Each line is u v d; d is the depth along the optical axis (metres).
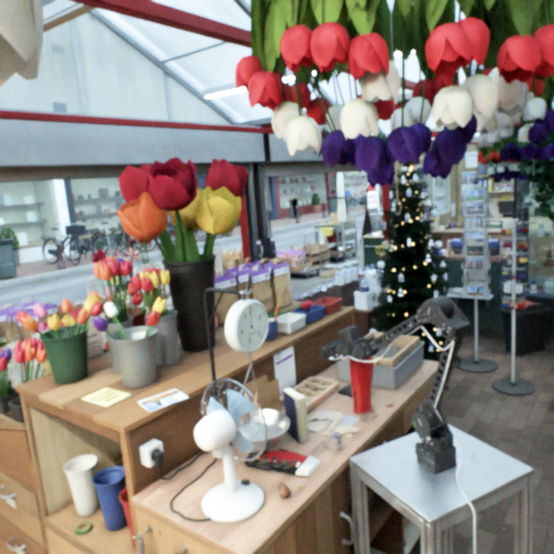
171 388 1.831
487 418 3.715
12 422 2.078
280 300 2.853
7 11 0.219
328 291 4.650
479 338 5.463
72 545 1.946
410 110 1.131
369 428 1.926
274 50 0.885
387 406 2.091
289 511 1.477
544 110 1.455
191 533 1.436
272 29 0.877
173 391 1.798
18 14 0.224
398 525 2.244
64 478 2.129
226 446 1.475
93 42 3.500
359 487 1.704
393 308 4.032
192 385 1.844
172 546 1.523
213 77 4.015
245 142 4.376
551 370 4.484
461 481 1.541
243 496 1.507
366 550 1.756
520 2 0.741
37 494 2.067
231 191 2.216
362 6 0.709
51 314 4.506
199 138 3.929
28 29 0.229
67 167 3.228
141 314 2.173
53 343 1.890
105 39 3.575
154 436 1.667
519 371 4.515
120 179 2.187
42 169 3.096
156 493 1.613
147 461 1.604
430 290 3.914
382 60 0.715
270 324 2.267
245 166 4.646
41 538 2.114
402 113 0.844
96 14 3.460
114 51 3.639
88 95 3.488
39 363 2.058
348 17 0.727
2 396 2.196
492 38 1.045
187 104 4.231
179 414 1.753
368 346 1.798
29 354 2.009
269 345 2.233
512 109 0.936
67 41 3.346
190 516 1.487
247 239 4.895
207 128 3.620
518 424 3.597
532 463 3.116
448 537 1.967
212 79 4.048
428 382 2.366
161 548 1.562
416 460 1.672
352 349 1.846
